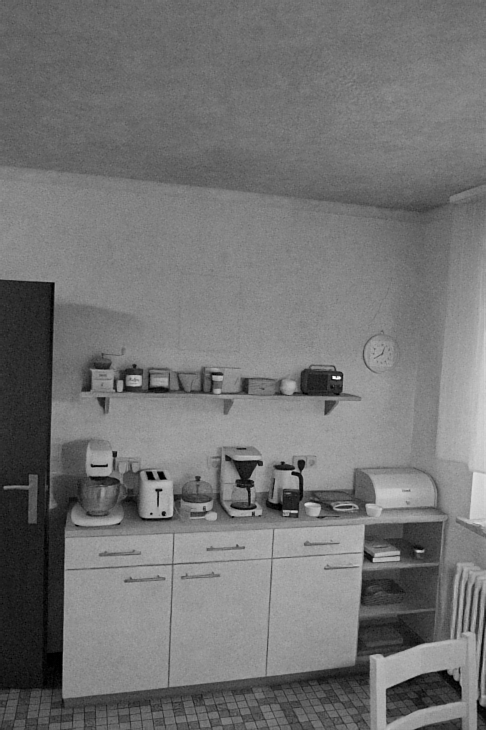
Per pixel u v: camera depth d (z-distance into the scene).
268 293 3.180
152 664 2.707
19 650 2.780
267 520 2.835
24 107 1.977
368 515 2.980
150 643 2.697
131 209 2.956
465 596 2.932
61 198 2.864
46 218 2.853
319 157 2.397
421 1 1.243
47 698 2.745
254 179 2.793
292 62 1.563
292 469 3.021
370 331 3.357
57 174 2.826
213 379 2.985
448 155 2.281
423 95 1.731
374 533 3.431
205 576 2.699
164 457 3.098
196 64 1.602
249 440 3.215
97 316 2.953
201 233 3.059
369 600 3.098
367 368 3.370
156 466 3.090
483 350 2.632
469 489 2.933
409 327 3.422
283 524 2.820
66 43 1.508
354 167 2.513
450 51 1.455
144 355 3.029
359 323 3.335
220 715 2.690
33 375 2.696
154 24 1.396
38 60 1.614
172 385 3.080
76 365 2.944
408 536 3.416
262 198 3.114
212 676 2.790
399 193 2.922
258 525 2.787
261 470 3.247
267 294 3.179
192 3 1.297
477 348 2.684
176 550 2.696
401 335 3.412
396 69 1.572
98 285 2.942
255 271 3.151
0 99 1.911
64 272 2.895
